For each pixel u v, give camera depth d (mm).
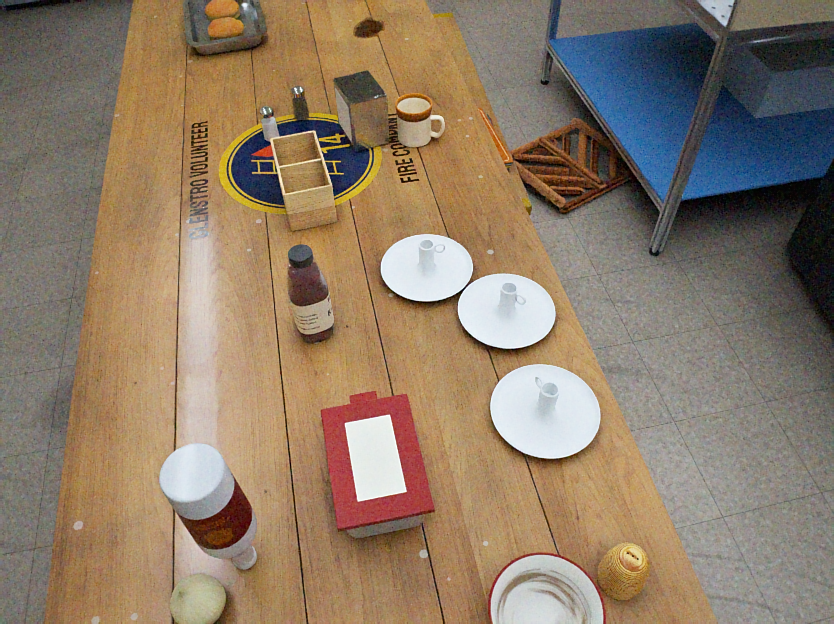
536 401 1113
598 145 2816
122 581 941
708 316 2211
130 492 1029
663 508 999
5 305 2296
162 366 1183
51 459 1910
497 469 1046
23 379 2093
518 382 1140
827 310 2104
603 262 2377
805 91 2489
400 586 933
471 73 2360
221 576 945
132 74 1821
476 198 1457
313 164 1405
